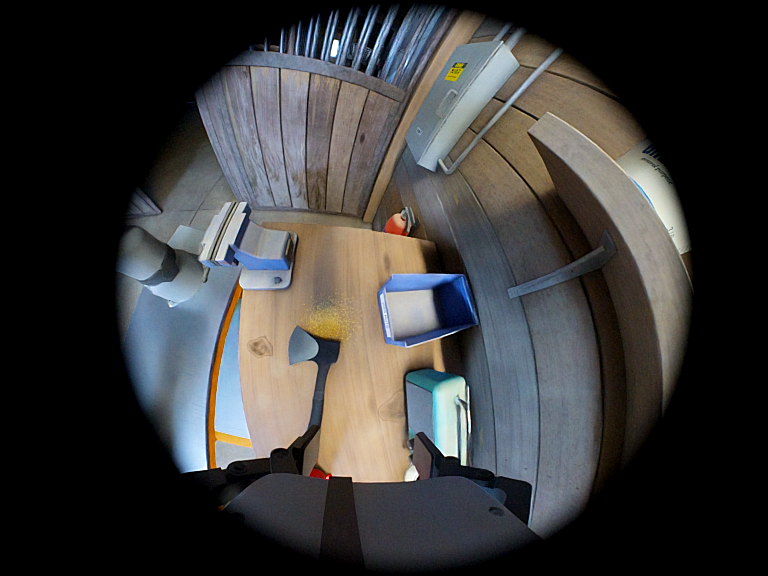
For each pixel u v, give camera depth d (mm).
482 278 392
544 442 176
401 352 367
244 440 372
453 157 445
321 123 558
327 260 354
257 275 248
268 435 163
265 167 682
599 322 144
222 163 500
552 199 205
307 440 58
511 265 312
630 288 59
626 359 87
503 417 288
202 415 135
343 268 369
